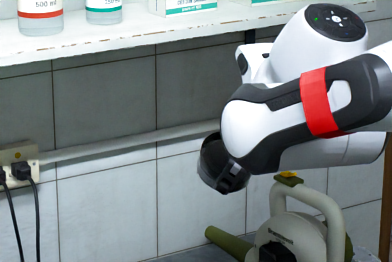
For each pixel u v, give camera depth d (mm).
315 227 1276
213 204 1533
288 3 1317
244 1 1315
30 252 1399
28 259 1401
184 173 1492
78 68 1361
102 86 1386
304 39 877
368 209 1696
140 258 1493
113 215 1450
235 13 1261
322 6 894
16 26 1236
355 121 701
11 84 1319
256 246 1349
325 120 726
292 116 772
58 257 1424
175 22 1218
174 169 1481
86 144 1386
